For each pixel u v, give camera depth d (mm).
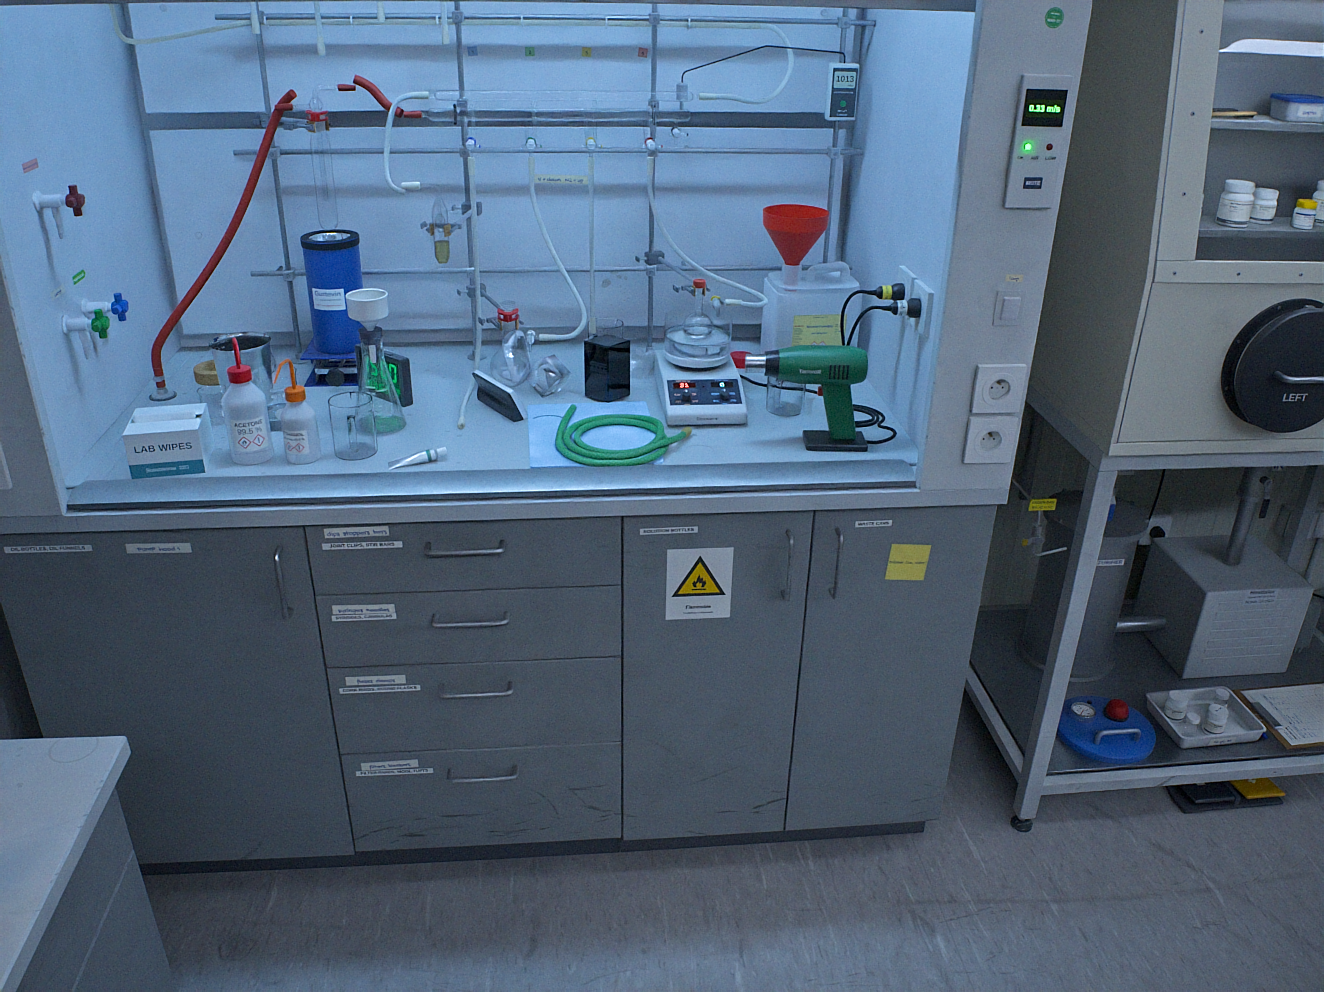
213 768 2051
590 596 1961
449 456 1986
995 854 2360
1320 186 2484
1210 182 2527
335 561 1875
